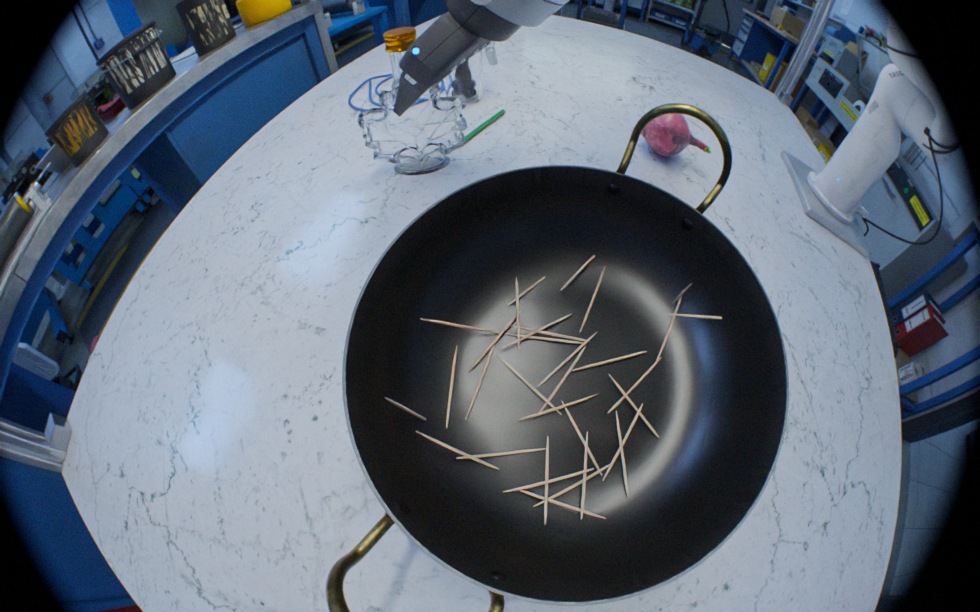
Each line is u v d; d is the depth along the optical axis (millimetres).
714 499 154
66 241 281
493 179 229
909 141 596
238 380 252
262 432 232
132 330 277
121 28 889
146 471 202
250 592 166
